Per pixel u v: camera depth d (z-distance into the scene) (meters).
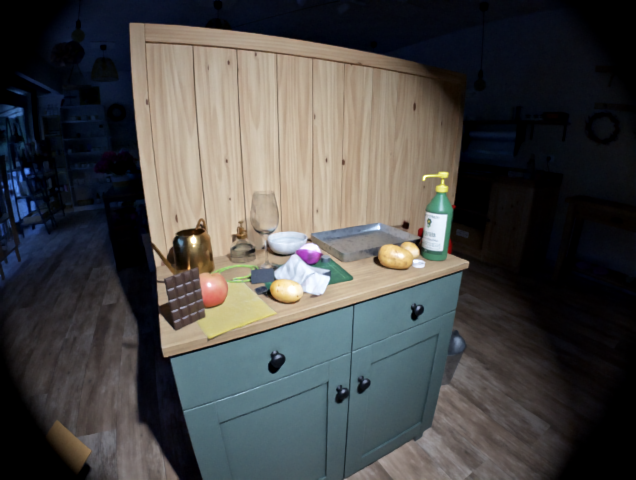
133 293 2.427
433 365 1.045
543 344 1.794
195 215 0.956
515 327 1.992
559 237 2.894
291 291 0.681
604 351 1.659
